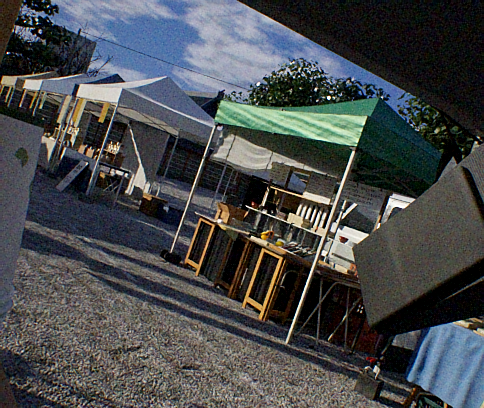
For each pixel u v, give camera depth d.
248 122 6.065
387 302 0.098
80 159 10.652
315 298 5.624
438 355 3.857
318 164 7.578
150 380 2.885
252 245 5.753
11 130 0.263
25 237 5.206
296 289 5.411
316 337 4.899
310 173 6.405
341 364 4.654
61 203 8.405
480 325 3.936
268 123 5.759
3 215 0.267
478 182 0.092
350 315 5.541
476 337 3.692
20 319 3.102
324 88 42.192
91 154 10.530
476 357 3.669
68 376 2.594
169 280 5.614
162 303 4.594
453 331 3.841
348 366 4.683
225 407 2.889
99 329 3.385
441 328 3.912
